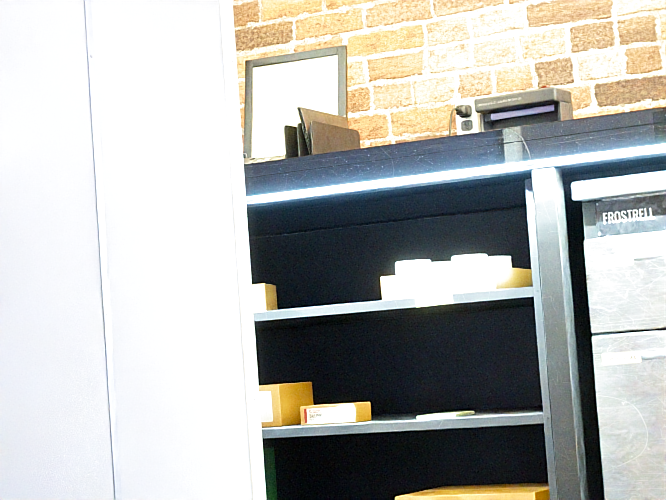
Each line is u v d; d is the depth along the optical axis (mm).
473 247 4350
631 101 4242
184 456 2751
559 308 3501
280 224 4623
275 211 4630
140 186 2711
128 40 2721
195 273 2836
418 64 4509
